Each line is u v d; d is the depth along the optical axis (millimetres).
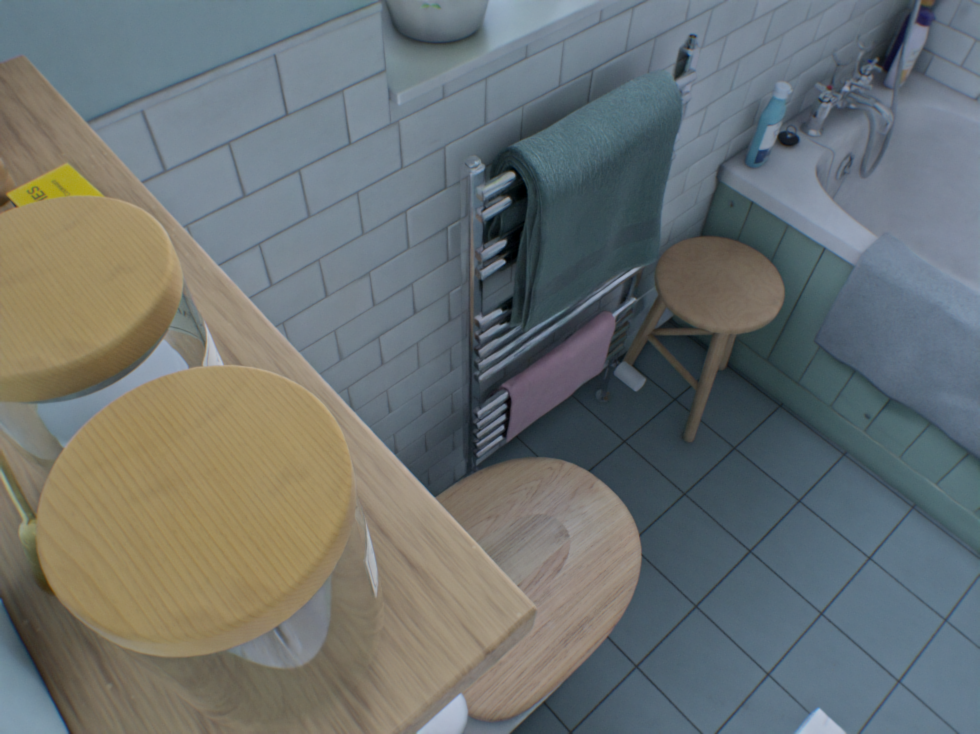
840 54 1821
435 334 1367
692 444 1944
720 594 1711
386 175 1021
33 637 293
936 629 1667
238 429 219
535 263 1179
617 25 1155
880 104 1746
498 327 1327
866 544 1786
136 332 243
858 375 1778
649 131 1164
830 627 1669
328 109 884
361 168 981
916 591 1719
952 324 1491
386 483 336
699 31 1325
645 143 1172
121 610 187
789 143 1773
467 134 1084
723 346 1703
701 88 1459
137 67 705
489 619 301
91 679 285
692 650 1636
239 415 222
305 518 203
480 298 1243
